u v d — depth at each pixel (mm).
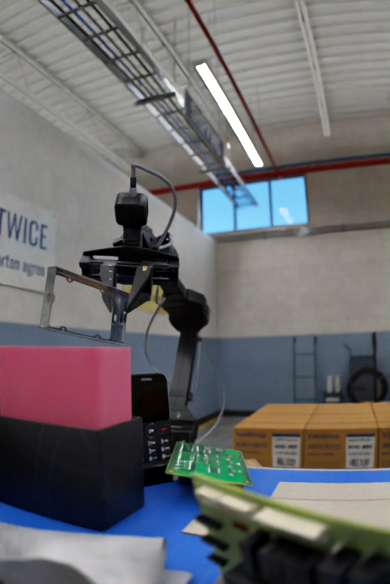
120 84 5228
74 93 5341
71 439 318
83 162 3352
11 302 2523
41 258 2806
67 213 3129
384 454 1960
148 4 3759
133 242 626
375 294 5679
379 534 129
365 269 5773
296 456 2126
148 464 442
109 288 539
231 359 6321
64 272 475
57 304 2961
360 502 342
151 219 4517
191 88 5314
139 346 4087
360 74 4905
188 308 968
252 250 6423
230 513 190
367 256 5784
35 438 332
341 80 5129
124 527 314
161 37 4260
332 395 5445
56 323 2935
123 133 6588
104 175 3657
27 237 2679
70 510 311
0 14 3549
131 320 3975
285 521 162
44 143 2879
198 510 357
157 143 6988
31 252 2711
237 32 4248
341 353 5749
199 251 5897
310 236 6124
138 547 231
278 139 6495
